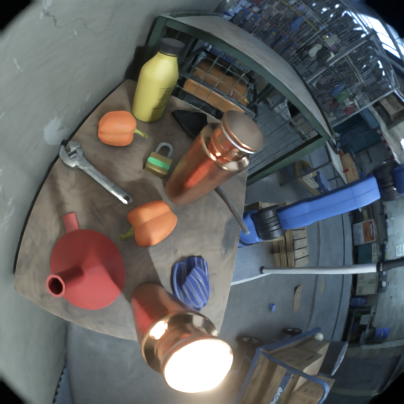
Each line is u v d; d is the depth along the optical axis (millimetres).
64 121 248
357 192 360
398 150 2187
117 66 317
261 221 690
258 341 995
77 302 194
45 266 196
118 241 279
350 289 2703
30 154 180
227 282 355
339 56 995
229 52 326
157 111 345
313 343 832
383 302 1726
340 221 2880
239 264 984
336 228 2629
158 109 340
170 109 419
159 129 384
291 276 1579
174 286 292
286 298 1466
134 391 594
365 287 2281
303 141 2830
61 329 482
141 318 137
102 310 226
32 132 161
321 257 2026
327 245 2222
